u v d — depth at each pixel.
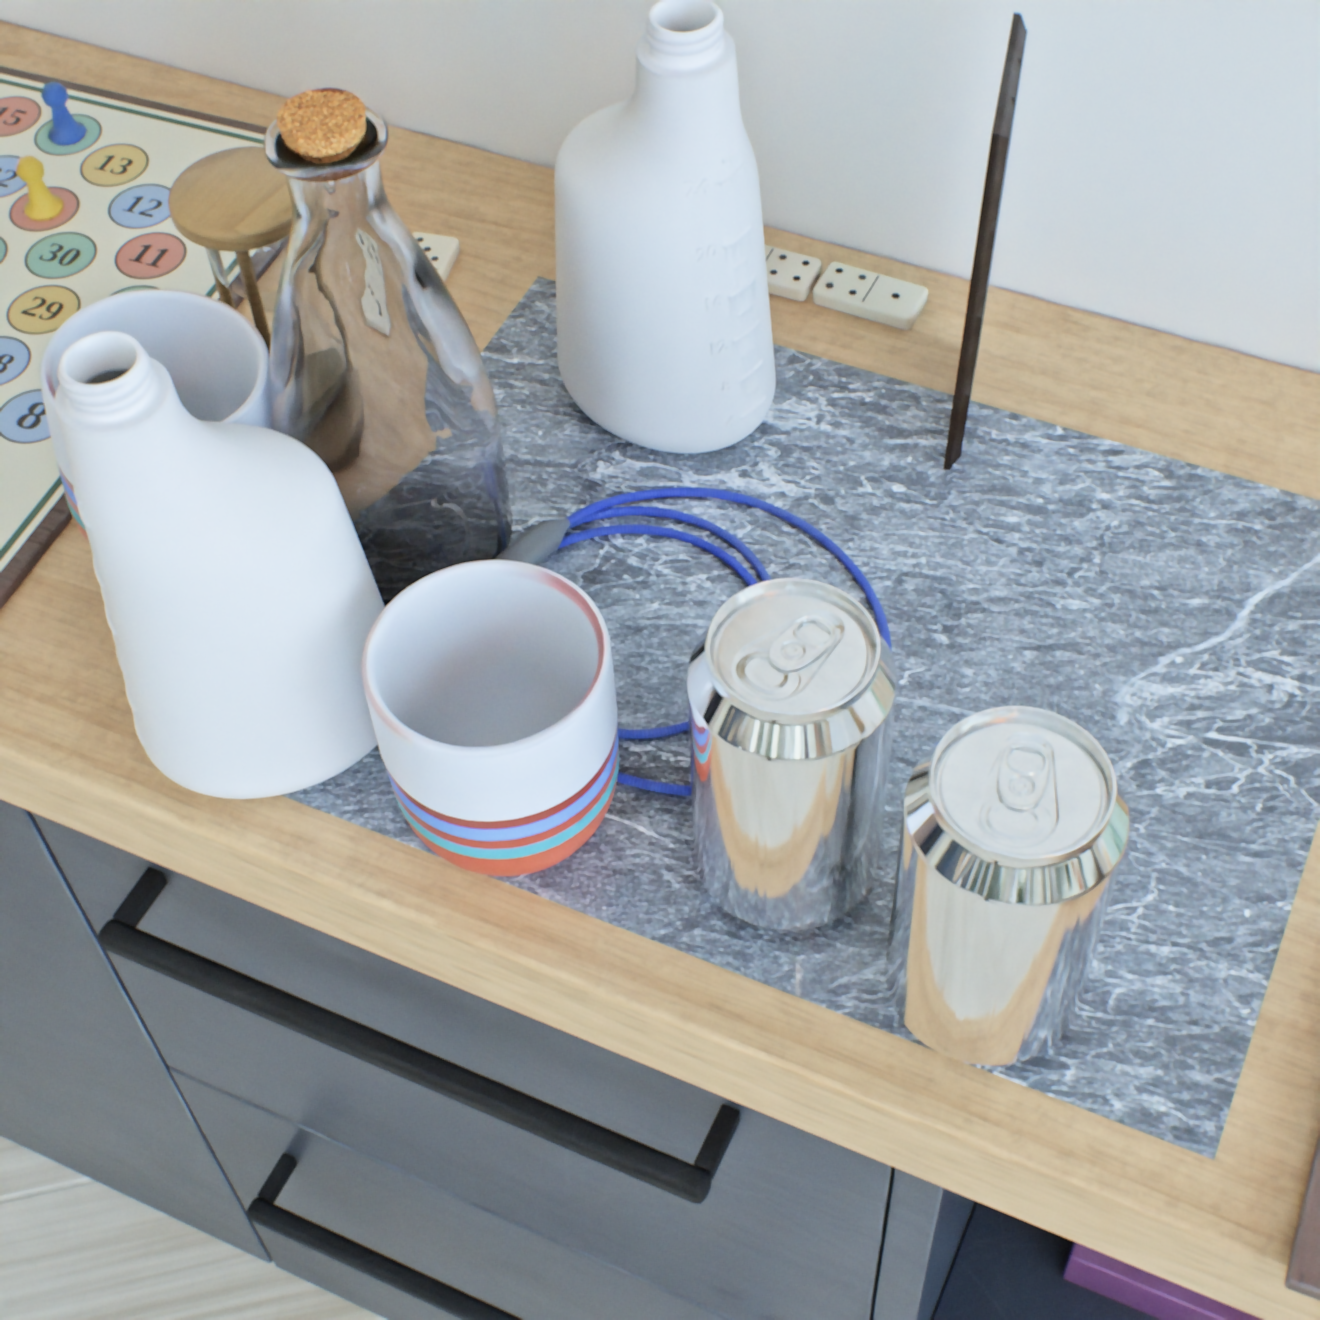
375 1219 1.074
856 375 0.840
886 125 0.837
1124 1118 0.623
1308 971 0.654
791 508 0.793
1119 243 0.830
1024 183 0.828
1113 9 0.748
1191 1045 0.638
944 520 0.786
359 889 0.689
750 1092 0.667
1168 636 0.744
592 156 0.722
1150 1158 0.615
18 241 0.909
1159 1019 0.644
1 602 0.774
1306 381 0.828
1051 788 0.557
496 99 0.925
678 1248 0.889
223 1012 0.920
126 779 0.722
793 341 0.856
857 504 0.793
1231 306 0.829
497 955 0.673
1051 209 0.832
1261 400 0.822
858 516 0.789
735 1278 0.886
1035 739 0.568
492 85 0.919
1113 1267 0.916
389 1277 1.007
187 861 0.734
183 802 0.715
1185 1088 0.629
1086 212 0.825
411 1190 1.003
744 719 0.580
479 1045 0.807
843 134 0.850
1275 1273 0.596
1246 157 0.771
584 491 0.803
